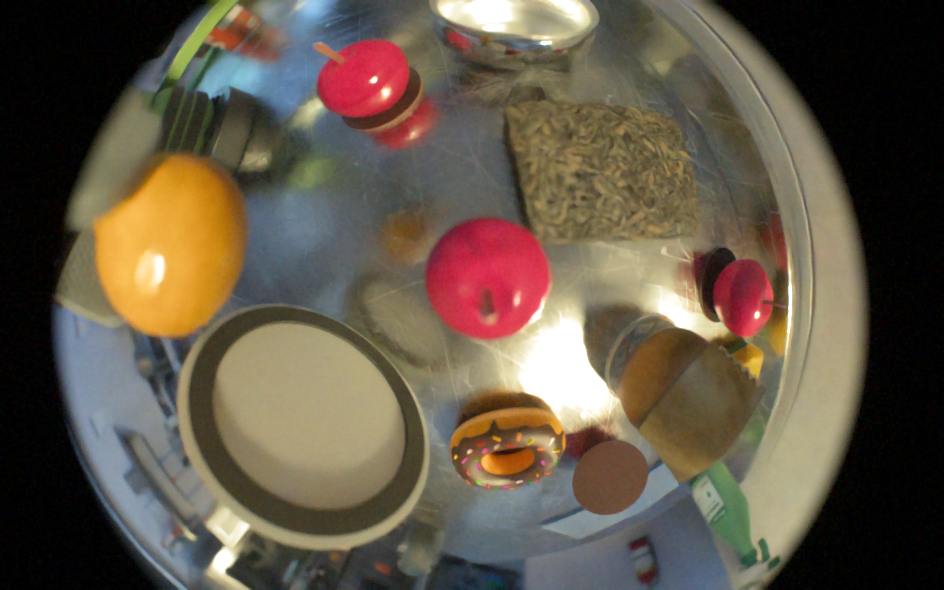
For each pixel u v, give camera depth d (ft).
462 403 0.642
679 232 0.347
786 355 0.226
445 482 0.786
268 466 0.216
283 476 0.223
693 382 0.277
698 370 0.279
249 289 0.651
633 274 0.467
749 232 0.298
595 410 0.594
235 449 0.190
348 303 0.598
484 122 0.412
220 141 0.348
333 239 0.548
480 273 0.329
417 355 0.614
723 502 0.368
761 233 0.247
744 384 0.207
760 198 0.194
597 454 0.546
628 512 0.755
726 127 0.171
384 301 0.580
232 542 0.183
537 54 0.231
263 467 0.208
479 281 0.337
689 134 0.294
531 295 0.336
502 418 0.554
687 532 2.053
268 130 0.451
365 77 0.258
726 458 0.598
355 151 0.466
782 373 0.244
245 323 0.332
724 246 0.373
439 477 0.778
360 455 0.353
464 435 0.569
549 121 0.331
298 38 0.284
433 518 0.927
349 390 0.450
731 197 0.313
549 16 0.208
